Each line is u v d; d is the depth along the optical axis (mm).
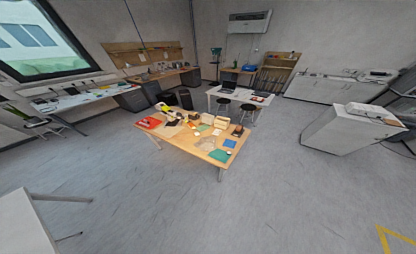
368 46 2471
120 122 2651
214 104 3373
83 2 1947
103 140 2186
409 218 1244
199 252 1046
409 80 2266
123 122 2651
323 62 2982
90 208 1315
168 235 1136
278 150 1995
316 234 1142
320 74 2934
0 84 1699
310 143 1935
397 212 1287
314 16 2518
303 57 3095
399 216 1258
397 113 2610
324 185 1522
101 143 2124
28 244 643
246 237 1125
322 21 2516
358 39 2466
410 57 2328
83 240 1107
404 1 1961
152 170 1692
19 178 1594
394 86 2525
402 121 1914
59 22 1879
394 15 2090
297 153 1944
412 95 2226
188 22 3675
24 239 659
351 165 1762
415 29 2093
